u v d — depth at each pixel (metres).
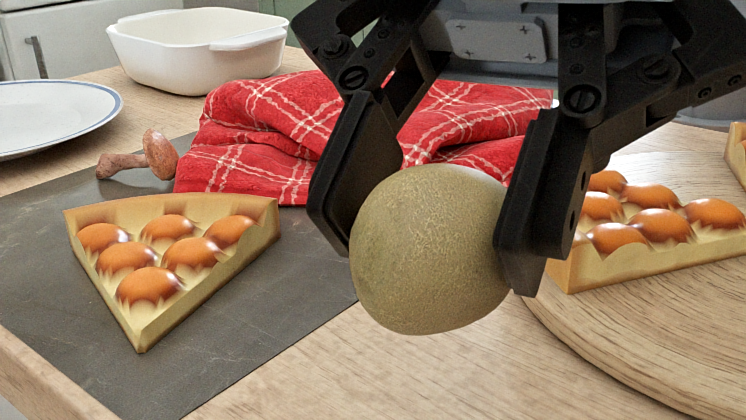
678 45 0.213
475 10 0.215
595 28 0.193
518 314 0.357
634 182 0.456
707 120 0.722
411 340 0.339
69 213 0.406
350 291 0.377
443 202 0.179
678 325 0.319
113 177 0.519
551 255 0.181
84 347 0.339
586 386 0.308
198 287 0.363
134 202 0.418
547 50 0.218
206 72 0.669
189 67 0.661
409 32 0.216
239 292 0.378
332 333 0.346
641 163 0.483
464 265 0.179
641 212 0.369
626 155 0.496
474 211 0.182
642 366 0.295
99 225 0.396
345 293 0.375
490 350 0.331
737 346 0.305
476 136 0.492
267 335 0.344
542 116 0.181
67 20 2.167
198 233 0.406
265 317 0.357
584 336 0.315
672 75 0.184
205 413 0.298
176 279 0.354
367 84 0.209
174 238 0.393
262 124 0.549
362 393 0.307
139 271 0.352
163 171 0.499
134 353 0.334
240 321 0.355
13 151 0.512
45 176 0.525
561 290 0.346
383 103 0.212
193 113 0.647
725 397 0.277
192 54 0.653
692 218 0.370
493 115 0.506
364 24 0.249
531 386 0.309
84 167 0.539
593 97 0.183
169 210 0.419
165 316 0.342
